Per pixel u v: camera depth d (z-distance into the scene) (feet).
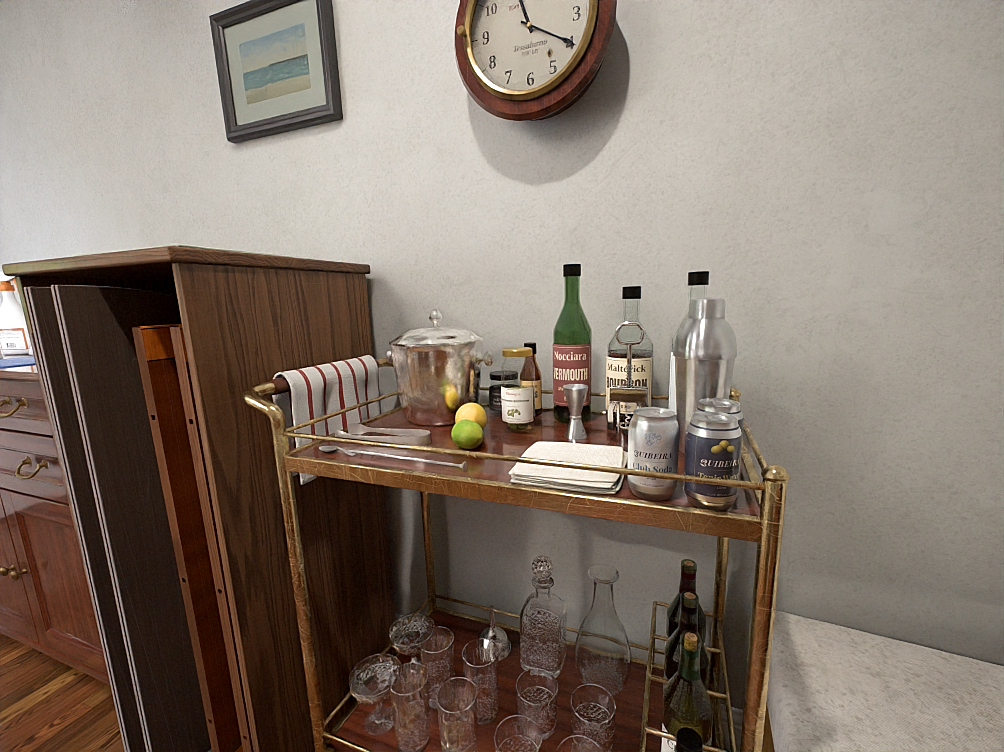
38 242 5.413
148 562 2.889
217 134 4.060
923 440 2.559
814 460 2.782
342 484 3.462
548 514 3.545
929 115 2.294
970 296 2.367
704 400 1.913
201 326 2.393
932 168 2.327
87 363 2.519
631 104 2.783
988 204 2.276
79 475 2.742
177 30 4.002
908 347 2.504
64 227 5.166
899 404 2.569
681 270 2.856
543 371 3.332
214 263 2.434
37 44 4.732
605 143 2.880
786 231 2.611
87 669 4.011
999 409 2.411
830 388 2.678
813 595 2.933
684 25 2.605
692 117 2.676
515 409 2.590
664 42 2.657
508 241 3.242
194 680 3.233
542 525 3.584
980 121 2.230
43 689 4.160
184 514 2.771
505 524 3.712
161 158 4.380
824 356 2.659
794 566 2.943
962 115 2.249
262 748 2.875
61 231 5.202
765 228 2.646
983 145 2.242
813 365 2.688
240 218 4.150
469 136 3.201
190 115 4.136
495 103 2.810
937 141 2.301
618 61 2.765
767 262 2.675
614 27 2.738
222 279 2.491
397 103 3.357
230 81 3.838
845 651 2.344
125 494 2.740
